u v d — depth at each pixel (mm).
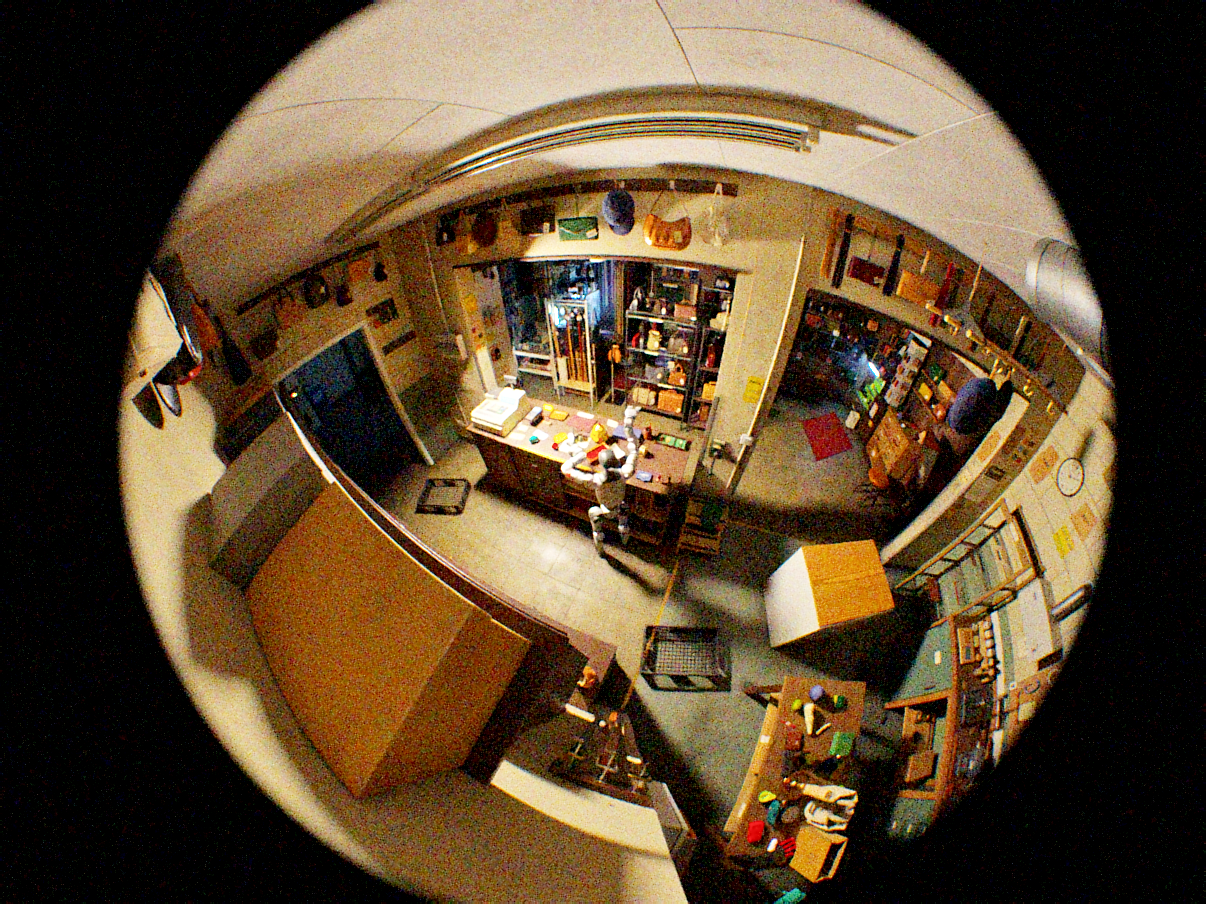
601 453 1760
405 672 136
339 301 1617
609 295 5310
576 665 752
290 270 1101
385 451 3595
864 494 2760
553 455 2287
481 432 2503
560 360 3953
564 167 1071
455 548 2558
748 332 1518
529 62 186
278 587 148
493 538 2680
